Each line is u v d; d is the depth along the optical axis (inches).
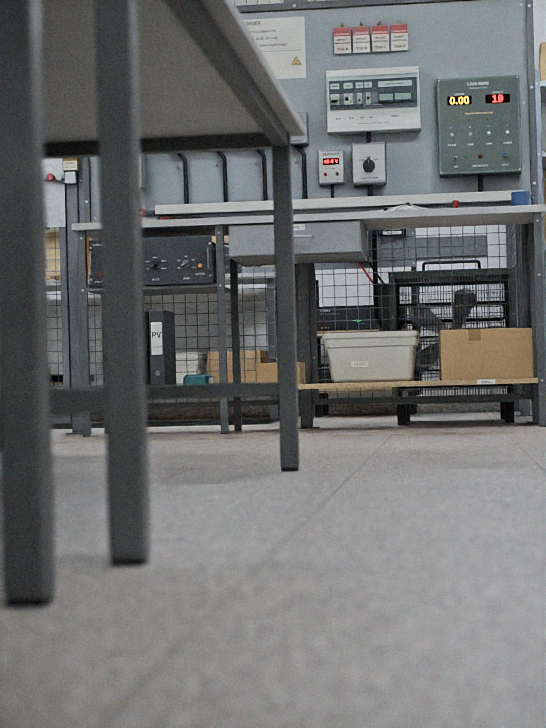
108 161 65.85
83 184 255.68
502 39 248.21
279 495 104.42
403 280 271.34
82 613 52.26
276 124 123.99
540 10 338.74
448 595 54.21
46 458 54.68
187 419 342.50
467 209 230.89
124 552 65.64
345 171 251.07
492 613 49.82
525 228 248.80
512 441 180.85
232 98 116.37
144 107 119.13
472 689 37.77
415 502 95.40
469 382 231.43
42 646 45.78
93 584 59.88
